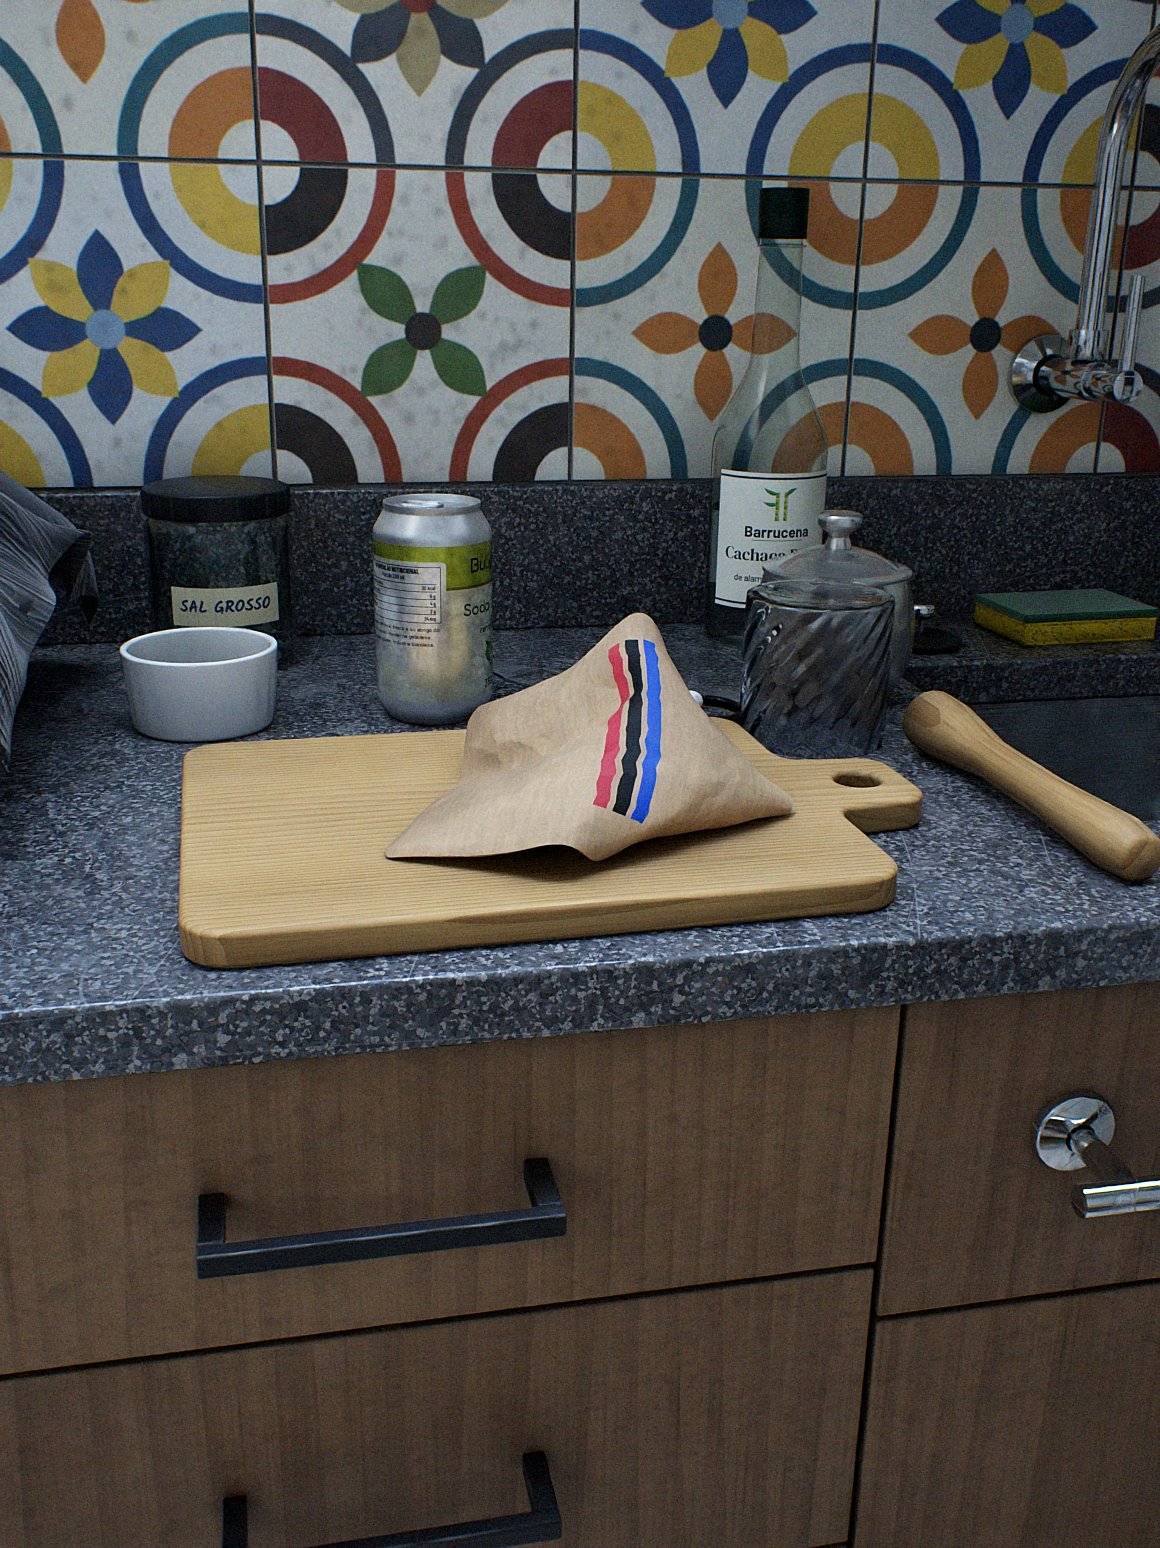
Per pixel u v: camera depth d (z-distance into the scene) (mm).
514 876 595
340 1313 609
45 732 814
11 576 723
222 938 543
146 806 709
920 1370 686
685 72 971
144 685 792
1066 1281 687
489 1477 653
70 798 717
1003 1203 664
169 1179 572
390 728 832
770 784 657
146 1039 530
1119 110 969
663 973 566
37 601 717
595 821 596
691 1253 637
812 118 997
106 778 745
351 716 852
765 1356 664
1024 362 1077
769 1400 673
